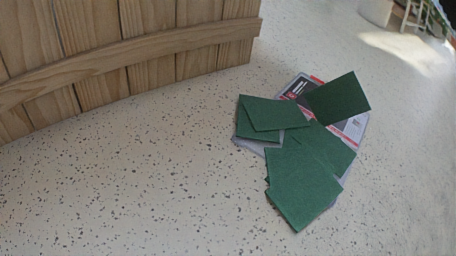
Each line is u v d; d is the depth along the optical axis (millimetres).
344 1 1837
